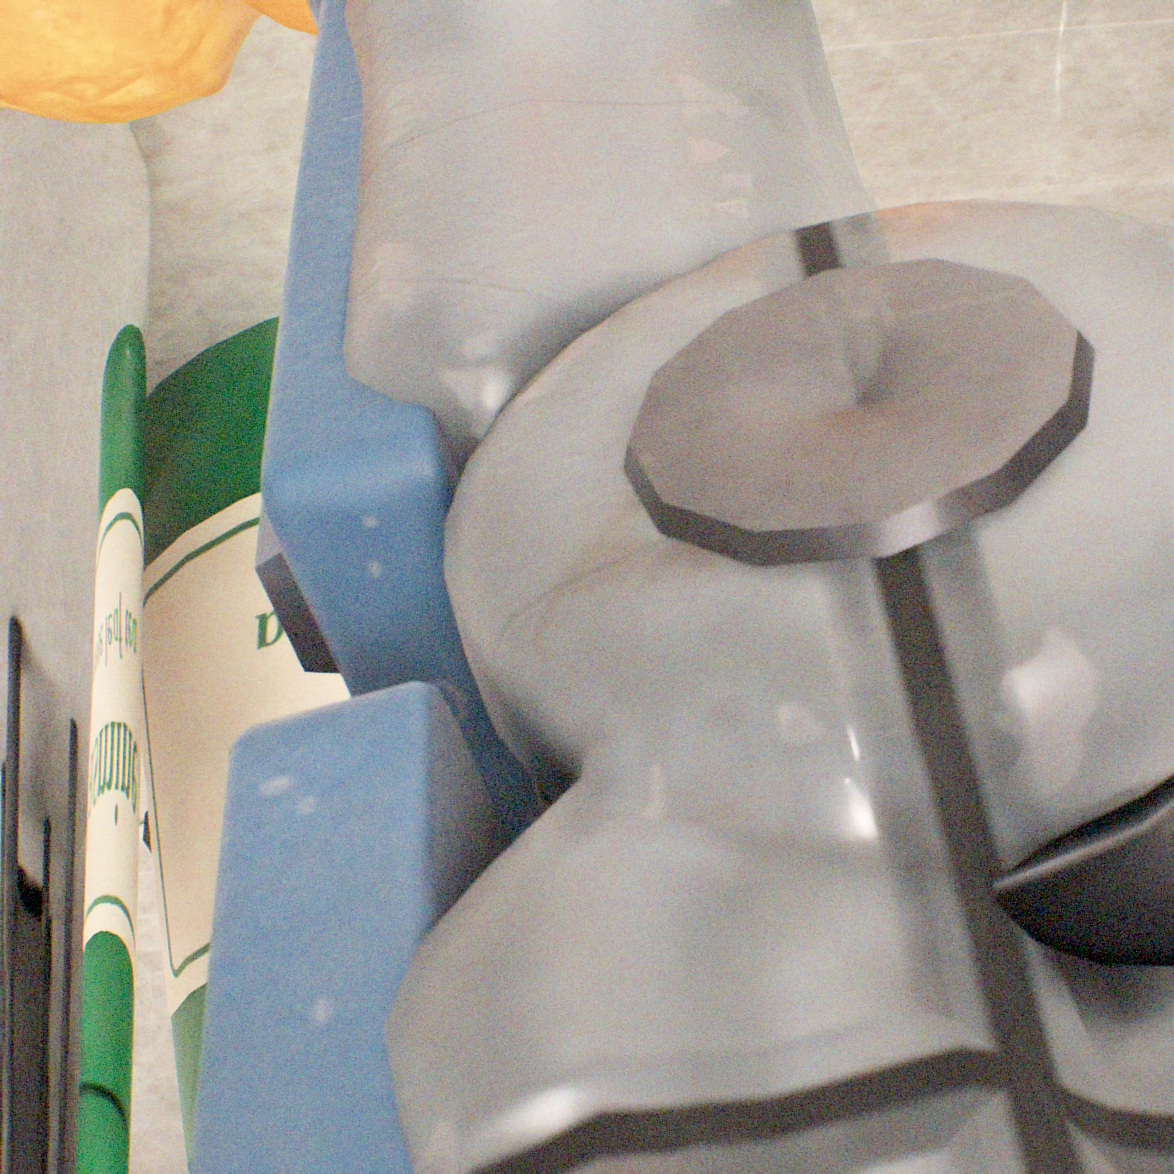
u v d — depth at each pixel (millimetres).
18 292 230
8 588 218
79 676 226
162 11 182
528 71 52
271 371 305
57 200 240
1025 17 283
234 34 195
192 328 306
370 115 53
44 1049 208
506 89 51
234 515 300
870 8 275
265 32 255
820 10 273
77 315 239
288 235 292
